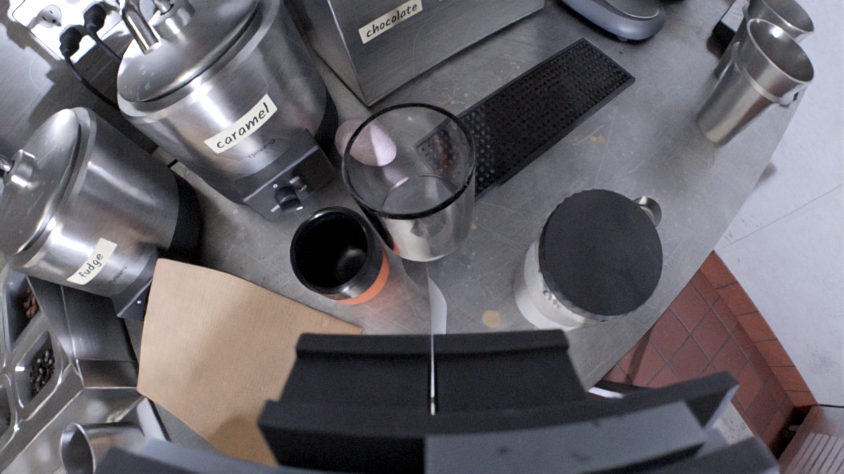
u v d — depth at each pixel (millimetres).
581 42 478
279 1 276
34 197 214
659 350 1125
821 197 569
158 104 243
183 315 366
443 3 387
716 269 1103
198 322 379
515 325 363
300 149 363
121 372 351
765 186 735
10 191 224
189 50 236
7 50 226
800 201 640
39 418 265
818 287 676
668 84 445
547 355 60
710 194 383
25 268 214
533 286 298
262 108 301
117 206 284
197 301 375
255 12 273
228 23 242
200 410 355
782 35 264
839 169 491
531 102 449
